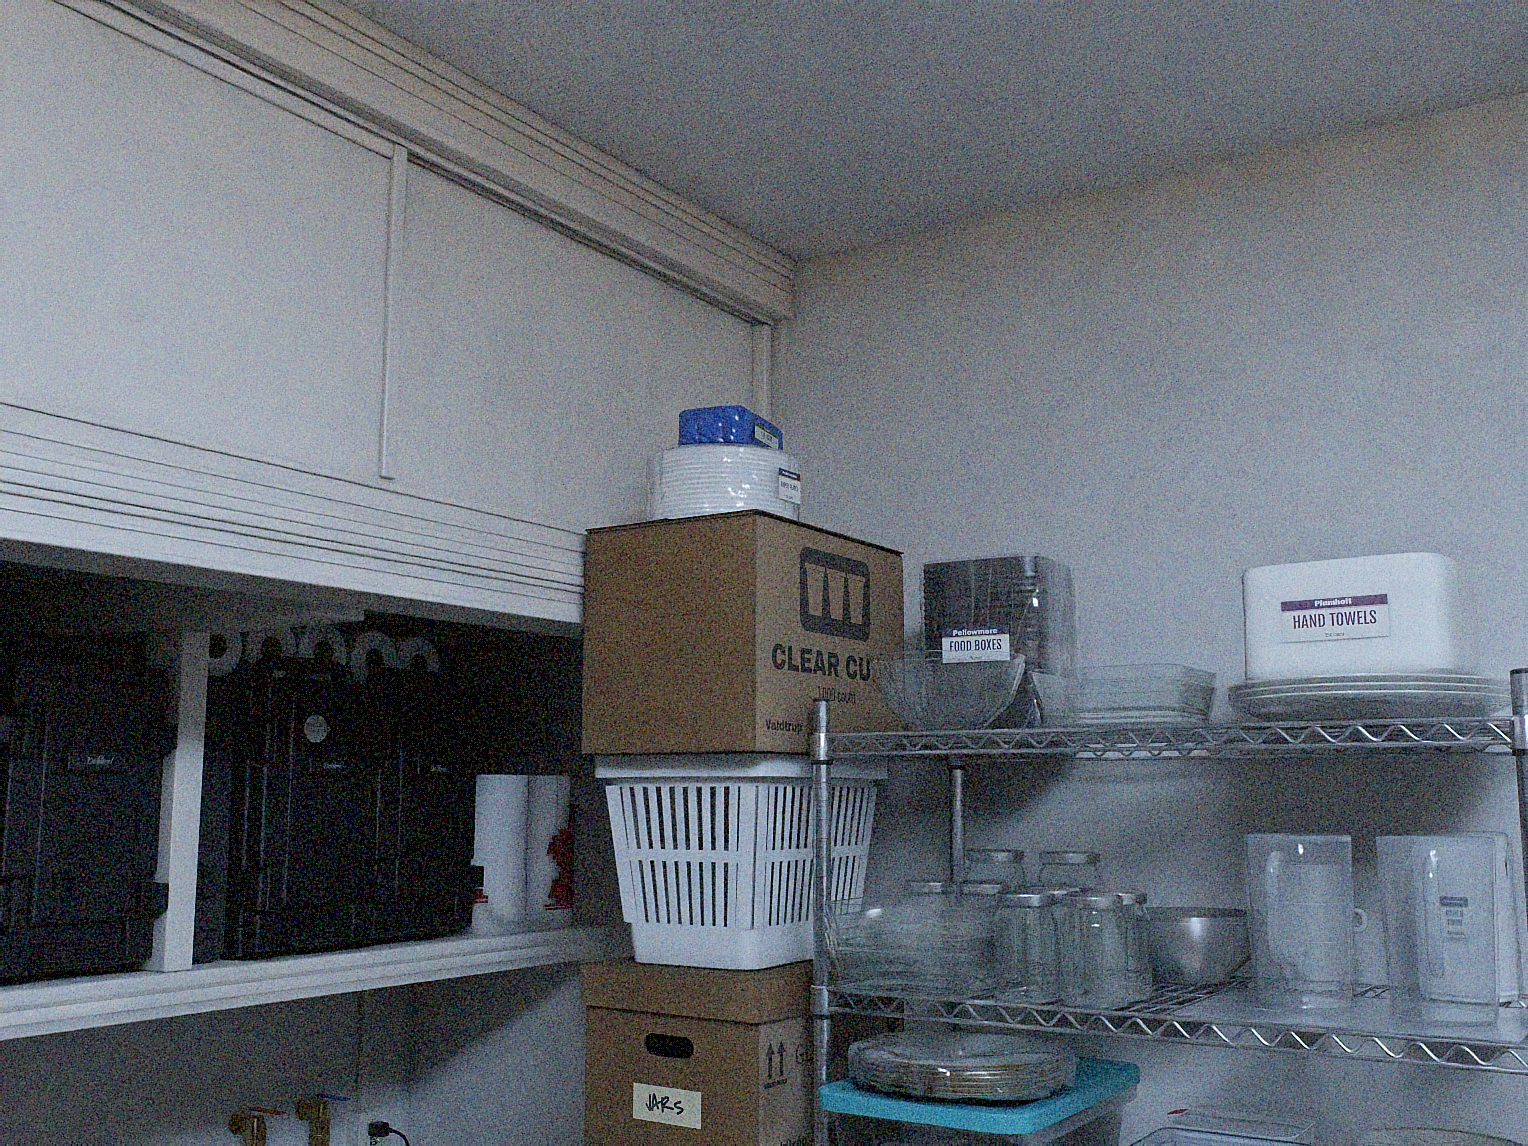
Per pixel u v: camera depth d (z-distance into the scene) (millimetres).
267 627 2096
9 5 1549
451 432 2077
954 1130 2317
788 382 2756
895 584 2353
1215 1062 2189
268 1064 2784
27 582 2251
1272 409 2258
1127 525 2362
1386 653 1743
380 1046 3012
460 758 2579
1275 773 2191
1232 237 2324
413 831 2476
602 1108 2110
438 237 2085
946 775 2483
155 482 1601
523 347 2218
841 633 2192
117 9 1656
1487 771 2037
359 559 1844
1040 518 2446
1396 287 2180
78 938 1970
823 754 2035
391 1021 3041
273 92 1821
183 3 1683
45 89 1576
